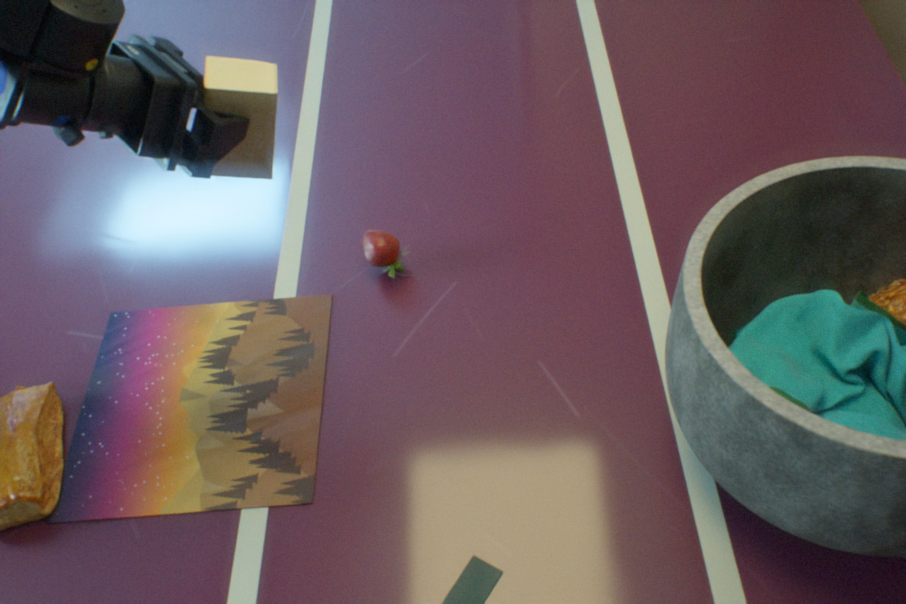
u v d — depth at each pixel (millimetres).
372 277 1021
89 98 688
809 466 657
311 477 858
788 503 695
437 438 874
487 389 906
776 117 1133
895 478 631
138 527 843
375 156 1157
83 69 632
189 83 673
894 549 690
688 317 715
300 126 1212
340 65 1295
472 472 847
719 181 1068
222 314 1003
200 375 950
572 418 875
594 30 1291
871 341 770
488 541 801
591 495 820
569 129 1156
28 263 1087
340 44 1329
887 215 840
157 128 686
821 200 836
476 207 1079
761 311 902
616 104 1179
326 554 807
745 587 754
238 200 1127
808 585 751
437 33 1324
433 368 930
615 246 1017
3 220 1142
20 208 1154
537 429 871
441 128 1182
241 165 781
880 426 721
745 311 898
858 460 631
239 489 857
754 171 1074
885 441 625
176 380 949
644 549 783
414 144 1166
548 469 841
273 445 885
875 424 721
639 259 1000
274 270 1042
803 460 656
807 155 1083
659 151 1113
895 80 1157
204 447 891
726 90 1176
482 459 855
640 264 995
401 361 939
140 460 889
